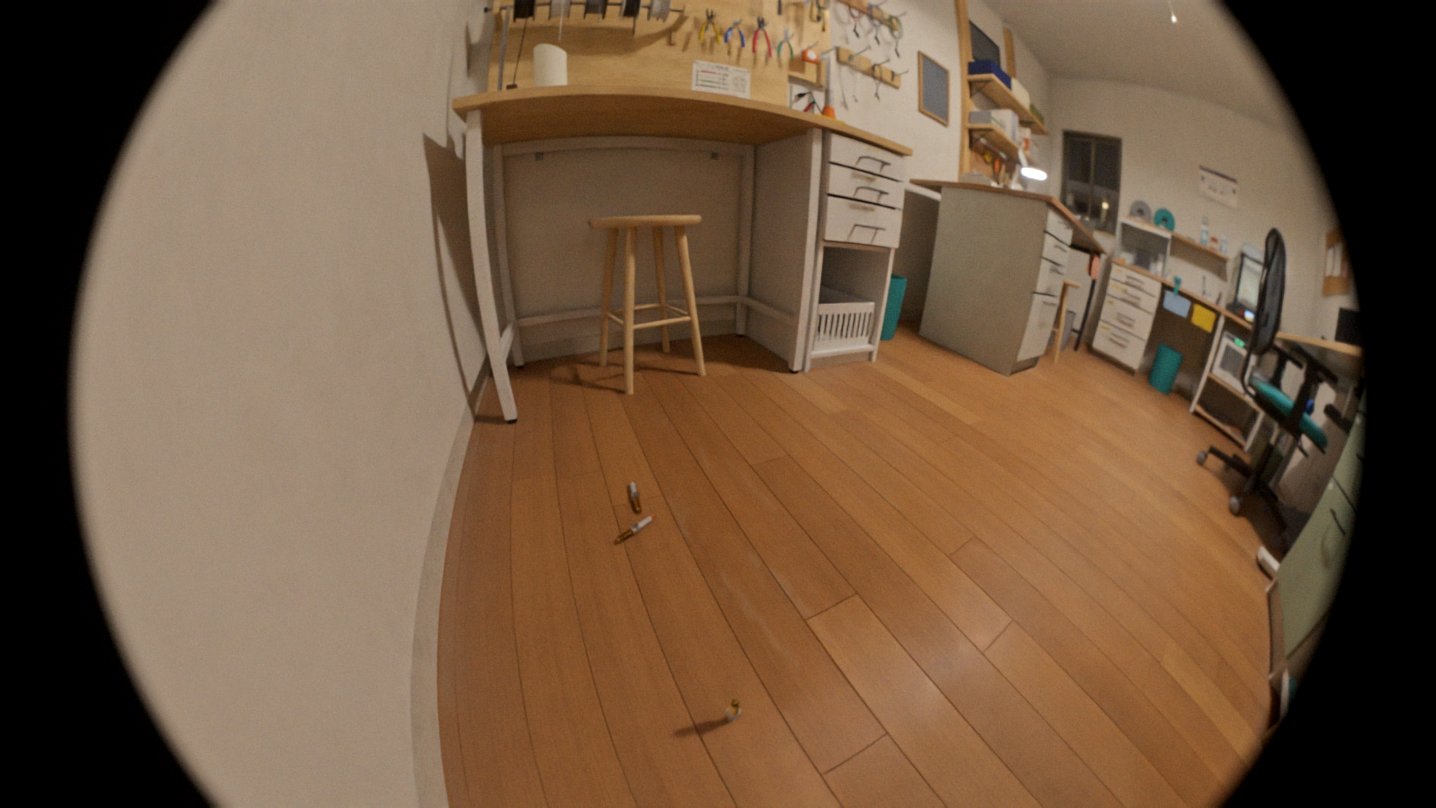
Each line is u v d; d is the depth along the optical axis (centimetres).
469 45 54.8
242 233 9.1
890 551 50.9
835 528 55.8
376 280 34.7
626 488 63.4
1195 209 75.5
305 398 19.6
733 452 74.0
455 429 65.2
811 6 78.1
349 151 21.9
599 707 30.0
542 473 65.3
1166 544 36.9
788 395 96.9
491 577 43.5
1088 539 45.6
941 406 94.0
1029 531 50.7
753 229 120.2
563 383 99.9
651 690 32.6
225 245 7.5
